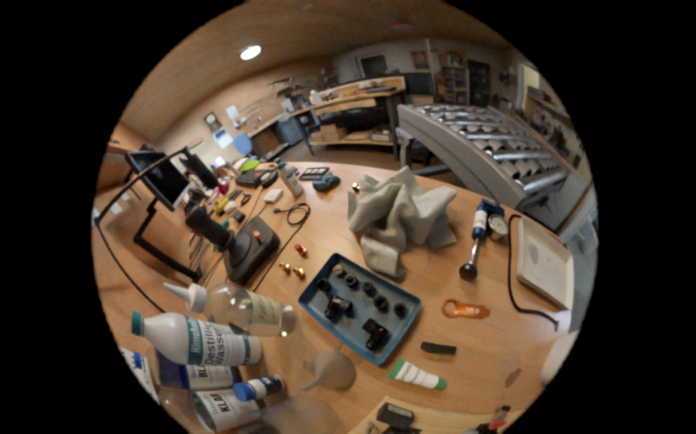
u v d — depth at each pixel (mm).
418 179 332
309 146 2231
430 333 161
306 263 290
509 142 315
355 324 200
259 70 1637
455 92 1890
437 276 204
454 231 233
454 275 194
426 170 1063
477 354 111
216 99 1406
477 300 158
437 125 457
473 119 430
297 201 417
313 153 2363
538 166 199
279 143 3231
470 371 99
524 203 240
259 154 2939
